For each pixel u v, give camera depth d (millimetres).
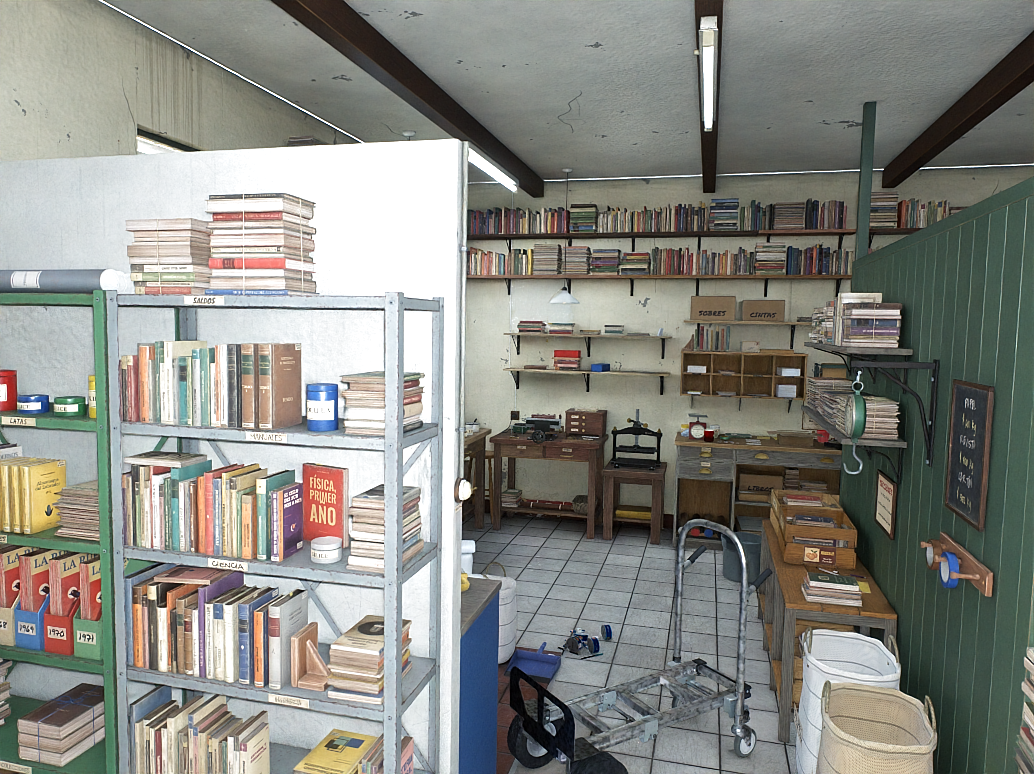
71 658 2200
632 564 5756
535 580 5352
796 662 3314
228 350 1992
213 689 2069
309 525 2200
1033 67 3317
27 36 2829
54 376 2543
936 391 2736
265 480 1995
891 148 5437
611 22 3287
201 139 3807
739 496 6119
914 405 3036
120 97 3280
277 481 2051
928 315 2892
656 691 3747
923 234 3002
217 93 3914
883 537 3469
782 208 6168
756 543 5335
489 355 7137
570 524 6889
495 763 2806
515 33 3431
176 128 3628
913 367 2760
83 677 2609
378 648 1970
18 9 2788
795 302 6390
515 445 6542
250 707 2438
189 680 2088
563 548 6138
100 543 2129
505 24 3331
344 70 3976
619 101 4431
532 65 3847
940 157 5686
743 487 6382
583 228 6616
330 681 1995
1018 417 2022
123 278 2258
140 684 2547
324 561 1999
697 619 4688
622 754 3188
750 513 6611
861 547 3929
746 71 3877
